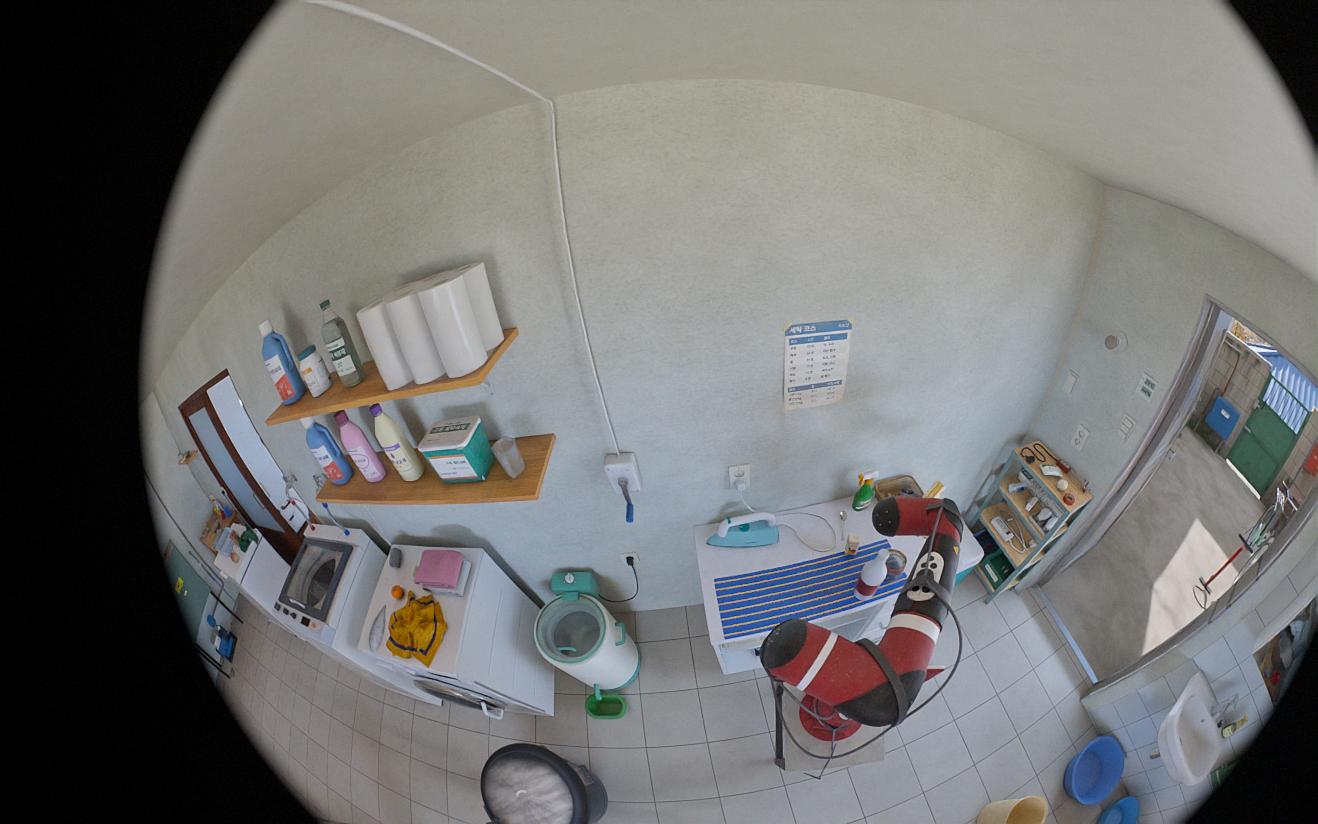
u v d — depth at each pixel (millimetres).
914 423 1342
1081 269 1117
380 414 673
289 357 468
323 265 505
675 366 986
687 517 1348
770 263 885
